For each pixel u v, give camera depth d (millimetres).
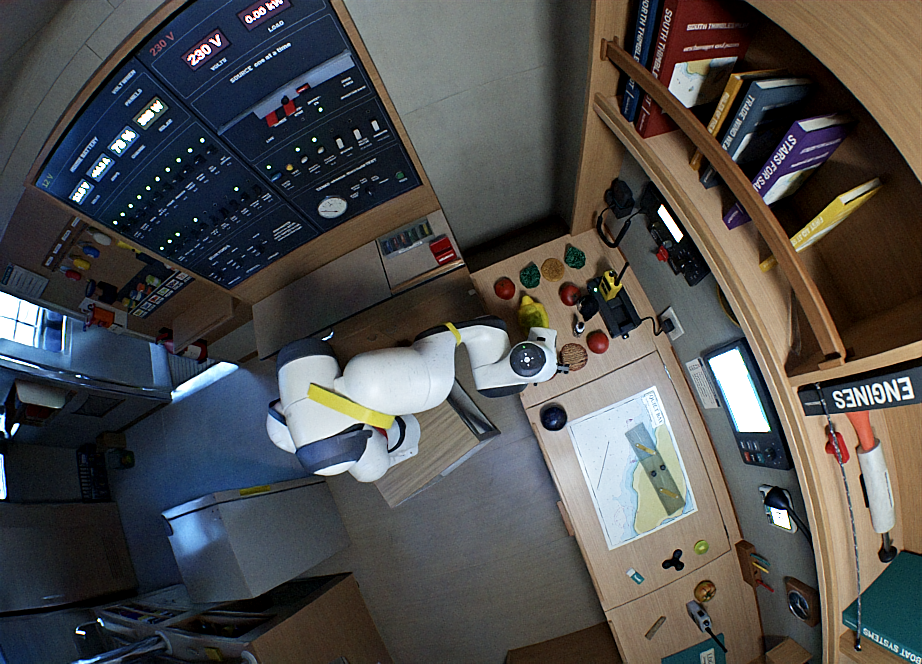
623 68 447
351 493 1829
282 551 1233
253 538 1128
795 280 313
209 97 477
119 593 1789
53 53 252
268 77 507
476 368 748
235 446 2045
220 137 571
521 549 1596
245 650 818
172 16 404
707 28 311
